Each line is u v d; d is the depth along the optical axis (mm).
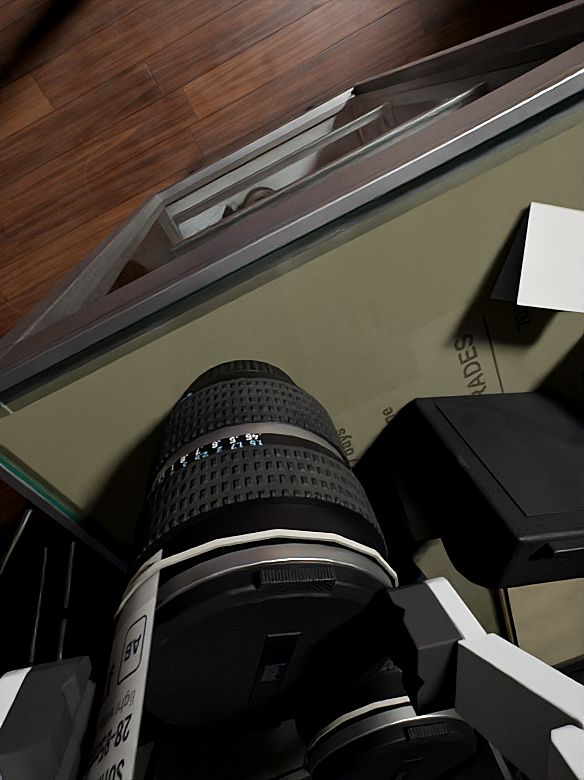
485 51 370
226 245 172
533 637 378
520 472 161
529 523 140
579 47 174
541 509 145
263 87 884
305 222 157
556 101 150
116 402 182
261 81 878
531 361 212
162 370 178
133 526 224
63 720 71
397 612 86
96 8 779
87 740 80
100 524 230
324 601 88
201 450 119
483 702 75
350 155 363
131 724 68
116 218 967
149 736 2362
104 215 959
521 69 354
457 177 165
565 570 149
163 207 732
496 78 387
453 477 169
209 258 167
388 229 163
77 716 78
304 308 174
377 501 248
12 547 1156
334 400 202
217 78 863
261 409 132
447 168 162
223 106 889
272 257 169
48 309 249
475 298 186
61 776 70
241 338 176
